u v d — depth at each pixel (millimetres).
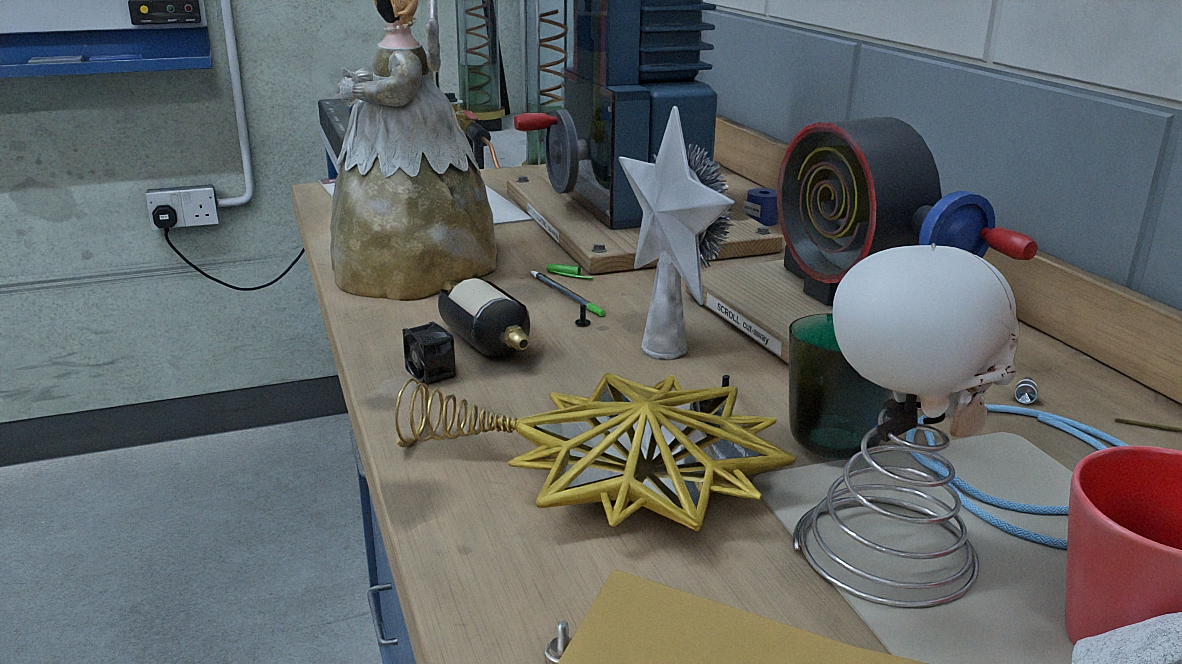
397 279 966
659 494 604
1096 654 453
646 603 507
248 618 1851
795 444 721
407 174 962
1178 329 775
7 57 1995
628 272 1055
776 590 566
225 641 1792
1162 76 781
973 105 989
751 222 1154
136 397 2380
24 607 1869
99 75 2078
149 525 2123
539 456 642
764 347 879
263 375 2473
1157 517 535
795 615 546
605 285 1018
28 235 2152
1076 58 859
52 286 2211
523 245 1134
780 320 871
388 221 961
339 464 2365
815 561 581
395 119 967
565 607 550
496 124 2161
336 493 2249
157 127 2159
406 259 963
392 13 943
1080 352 876
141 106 2131
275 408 2523
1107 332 842
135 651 1764
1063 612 547
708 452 646
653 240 835
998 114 958
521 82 2330
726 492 606
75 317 2256
